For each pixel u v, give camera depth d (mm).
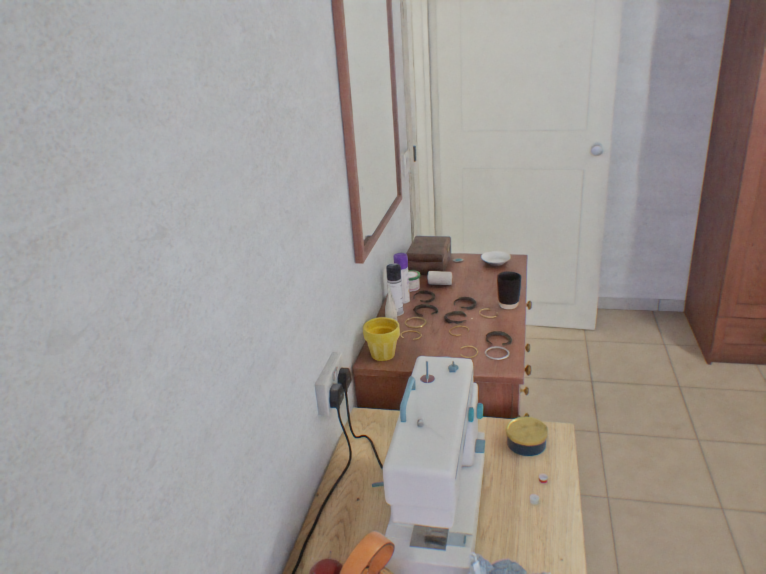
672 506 2381
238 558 1107
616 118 3357
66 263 671
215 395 1005
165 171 848
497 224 3476
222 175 1006
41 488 645
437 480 1116
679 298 3699
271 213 1202
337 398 1505
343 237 1679
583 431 2805
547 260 3484
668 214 3510
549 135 3208
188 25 893
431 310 2071
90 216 705
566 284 3512
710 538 2236
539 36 3026
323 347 1540
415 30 3211
